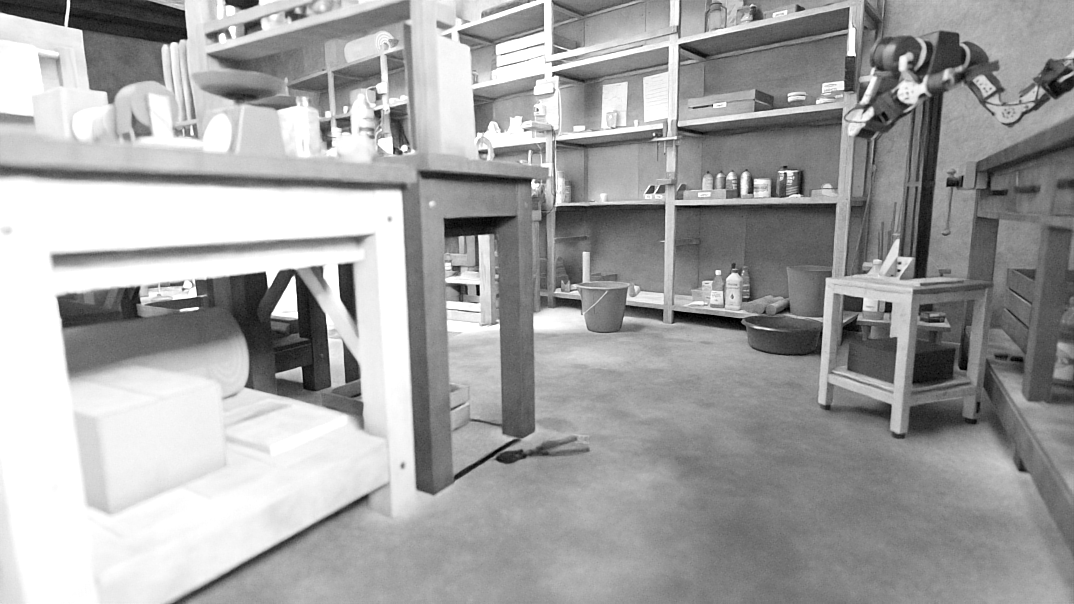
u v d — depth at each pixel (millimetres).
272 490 1089
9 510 747
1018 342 2065
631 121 4066
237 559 1028
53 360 775
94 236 809
